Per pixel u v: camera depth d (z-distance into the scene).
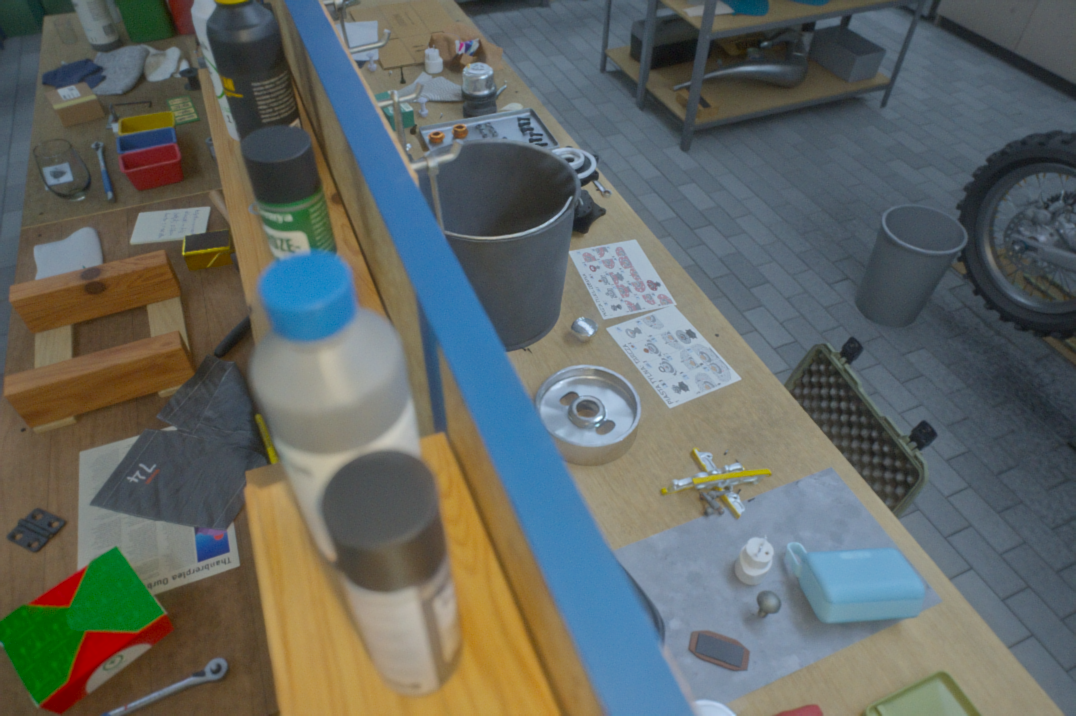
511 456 0.444
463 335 0.515
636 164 3.355
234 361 1.284
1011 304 2.487
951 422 2.333
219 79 0.984
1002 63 4.133
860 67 3.583
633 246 1.513
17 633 0.907
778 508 1.083
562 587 0.386
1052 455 2.247
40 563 1.030
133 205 1.625
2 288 2.710
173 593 1.002
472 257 1.123
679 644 0.942
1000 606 1.908
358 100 0.748
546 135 1.808
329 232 0.756
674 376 1.264
